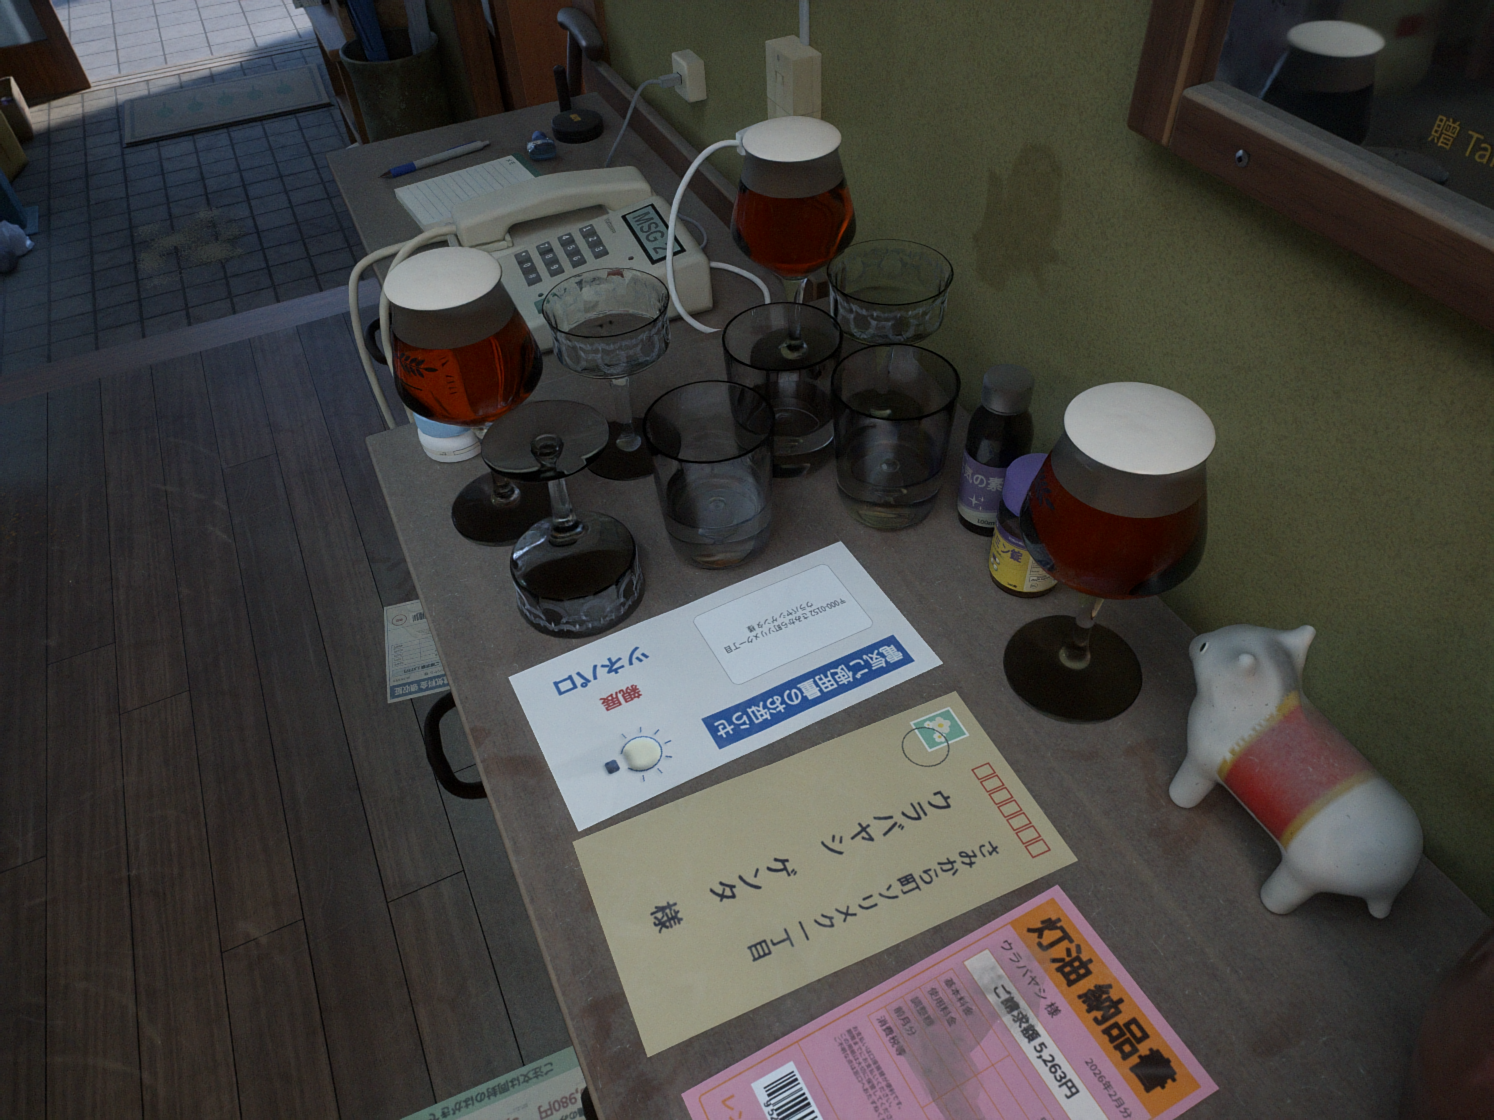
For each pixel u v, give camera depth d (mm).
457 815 1494
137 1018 1311
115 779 1562
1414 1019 480
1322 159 447
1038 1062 473
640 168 1202
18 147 3022
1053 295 685
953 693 618
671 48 1150
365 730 1604
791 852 551
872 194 856
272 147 3086
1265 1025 481
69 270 2630
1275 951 504
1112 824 555
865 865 544
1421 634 512
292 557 1876
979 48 668
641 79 1274
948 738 597
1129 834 551
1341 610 553
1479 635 483
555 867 552
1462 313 413
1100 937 513
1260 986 493
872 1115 461
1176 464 472
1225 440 588
